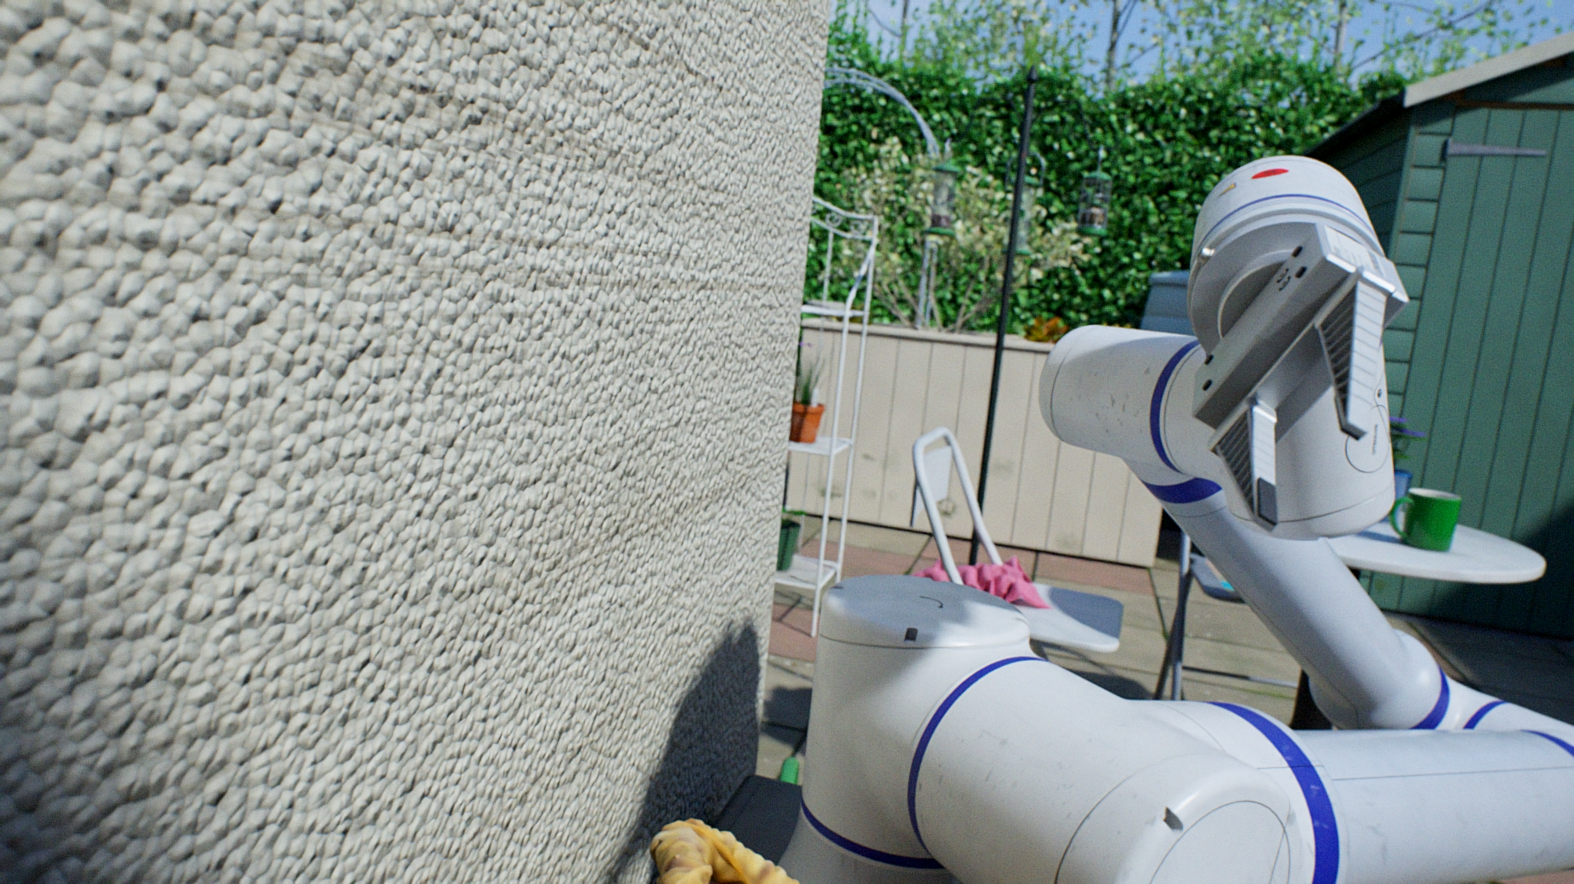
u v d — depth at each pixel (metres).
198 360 0.377
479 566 0.587
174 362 0.367
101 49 0.325
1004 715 0.646
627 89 0.690
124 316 0.345
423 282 0.503
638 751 0.871
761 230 1.013
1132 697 2.912
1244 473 0.443
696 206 0.838
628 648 0.820
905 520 4.632
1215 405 0.506
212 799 0.411
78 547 0.339
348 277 0.450
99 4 0.322
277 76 0.396
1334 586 0.872
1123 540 4.342
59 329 0.323
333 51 0.423
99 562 0.348
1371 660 0.919
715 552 1.005
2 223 0.302
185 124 0.359
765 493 1.152
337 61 0.426
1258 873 0.578
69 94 0.316
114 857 0.368
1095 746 0.595
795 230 1.131
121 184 0.338
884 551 4.291
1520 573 1.679
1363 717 0.966
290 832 0.459
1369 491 0.642
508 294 0.579
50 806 0.341
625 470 0.769
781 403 1.167
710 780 1.089
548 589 0.673
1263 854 0.577
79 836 0.353
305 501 0.442
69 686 0.342
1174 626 2.723
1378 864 0.684
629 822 0.872
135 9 0.334
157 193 0.351
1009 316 7.021
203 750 0.403
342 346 0.452
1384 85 6.129
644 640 0.851
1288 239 0.537
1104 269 6.797
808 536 4.418
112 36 0.328
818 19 1.111
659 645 0.887
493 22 0.530
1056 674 0.680
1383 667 0.928
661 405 0.821
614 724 0.812
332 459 0.455
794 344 1.189
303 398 0.433
